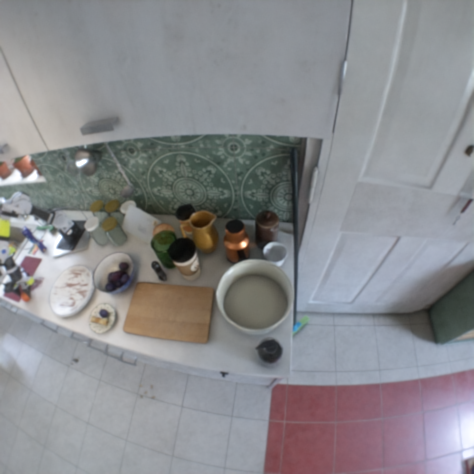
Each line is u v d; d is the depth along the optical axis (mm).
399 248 948
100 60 266
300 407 1176
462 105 446
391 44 393
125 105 328
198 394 1252
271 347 502
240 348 641
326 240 972
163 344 649
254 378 869
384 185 713
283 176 794
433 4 290
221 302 685
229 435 1084
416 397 1094
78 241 918
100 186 932
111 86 301
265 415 1159
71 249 878
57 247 888
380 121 561
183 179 858
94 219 865
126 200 984
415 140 570
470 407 938
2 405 988
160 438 1054
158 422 1121
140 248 900
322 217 873
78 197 1007
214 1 208
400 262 1027
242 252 767
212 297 736
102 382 1260
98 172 869
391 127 561
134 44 251
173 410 1178
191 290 754
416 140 569
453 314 1178
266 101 309
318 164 700
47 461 817
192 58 268
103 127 334
